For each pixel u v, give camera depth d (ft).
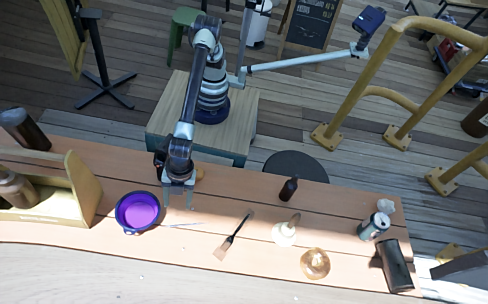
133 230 2.792
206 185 3.387
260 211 3.327
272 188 3.533
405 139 8.977
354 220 3.495
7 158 3.121
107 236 2.859
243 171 3.594
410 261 3.322
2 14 8.881
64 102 7.482
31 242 2.701
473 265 1.575
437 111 10.316
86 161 3.274
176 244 2.944
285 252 3.109
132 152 3.454
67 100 7.536
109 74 8.338
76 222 2.736
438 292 6.446
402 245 3.421
